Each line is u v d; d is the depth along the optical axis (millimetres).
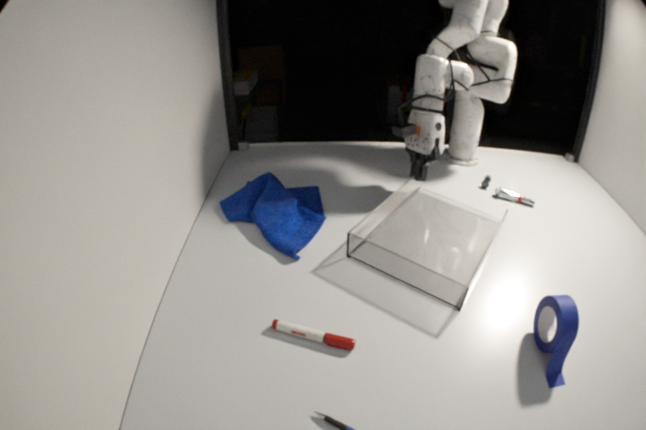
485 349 504
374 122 3460
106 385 375
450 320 559
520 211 822
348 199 860
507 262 669
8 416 176
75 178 343
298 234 742
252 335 541
